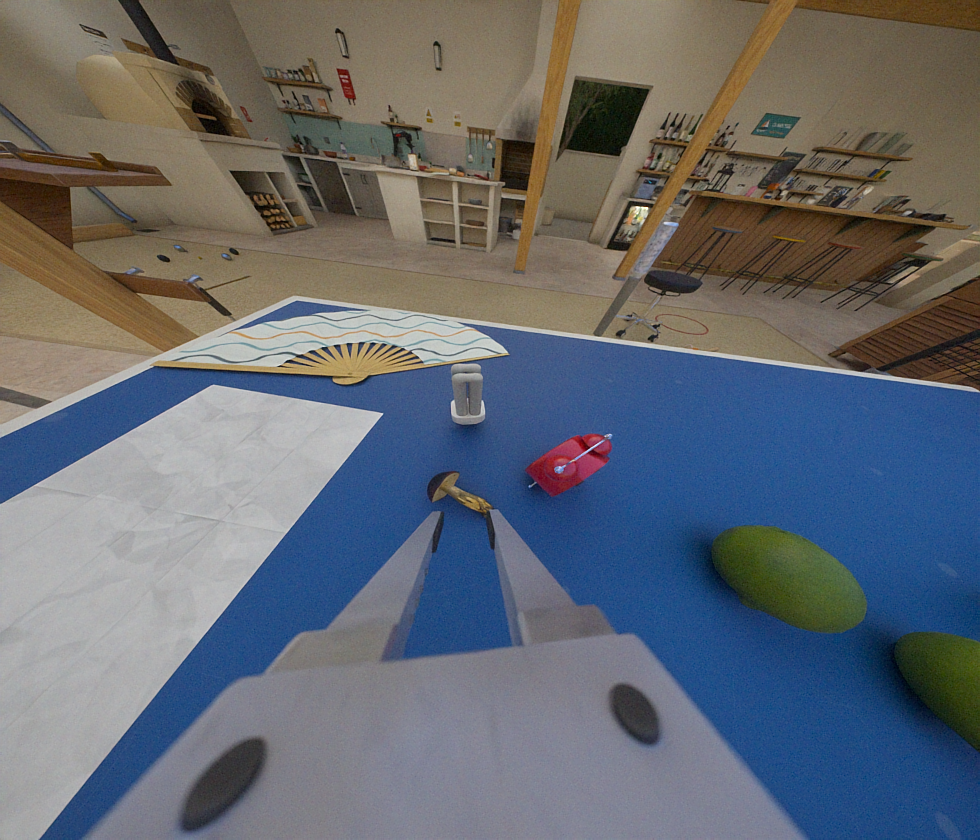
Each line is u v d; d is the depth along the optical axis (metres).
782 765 0.114
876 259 3.157
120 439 0.199
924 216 2.731
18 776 0.094
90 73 2.032
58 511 0.159
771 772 0.112
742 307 2.807
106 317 0.614
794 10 2.674
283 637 0.128
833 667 0.140
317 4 2.994
